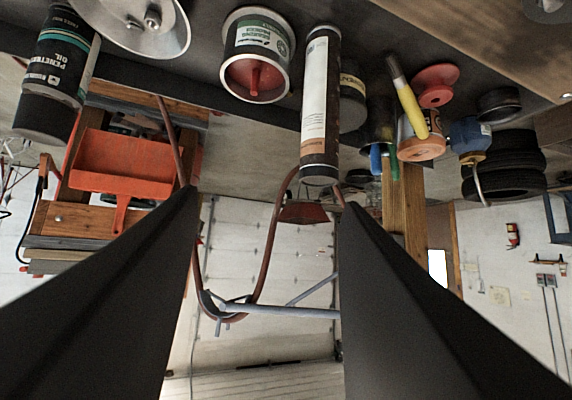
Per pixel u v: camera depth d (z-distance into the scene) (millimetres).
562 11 256
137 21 352
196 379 4520
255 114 522
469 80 437
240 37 327
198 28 370
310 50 347
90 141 1051
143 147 1126
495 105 446
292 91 483
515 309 3507
